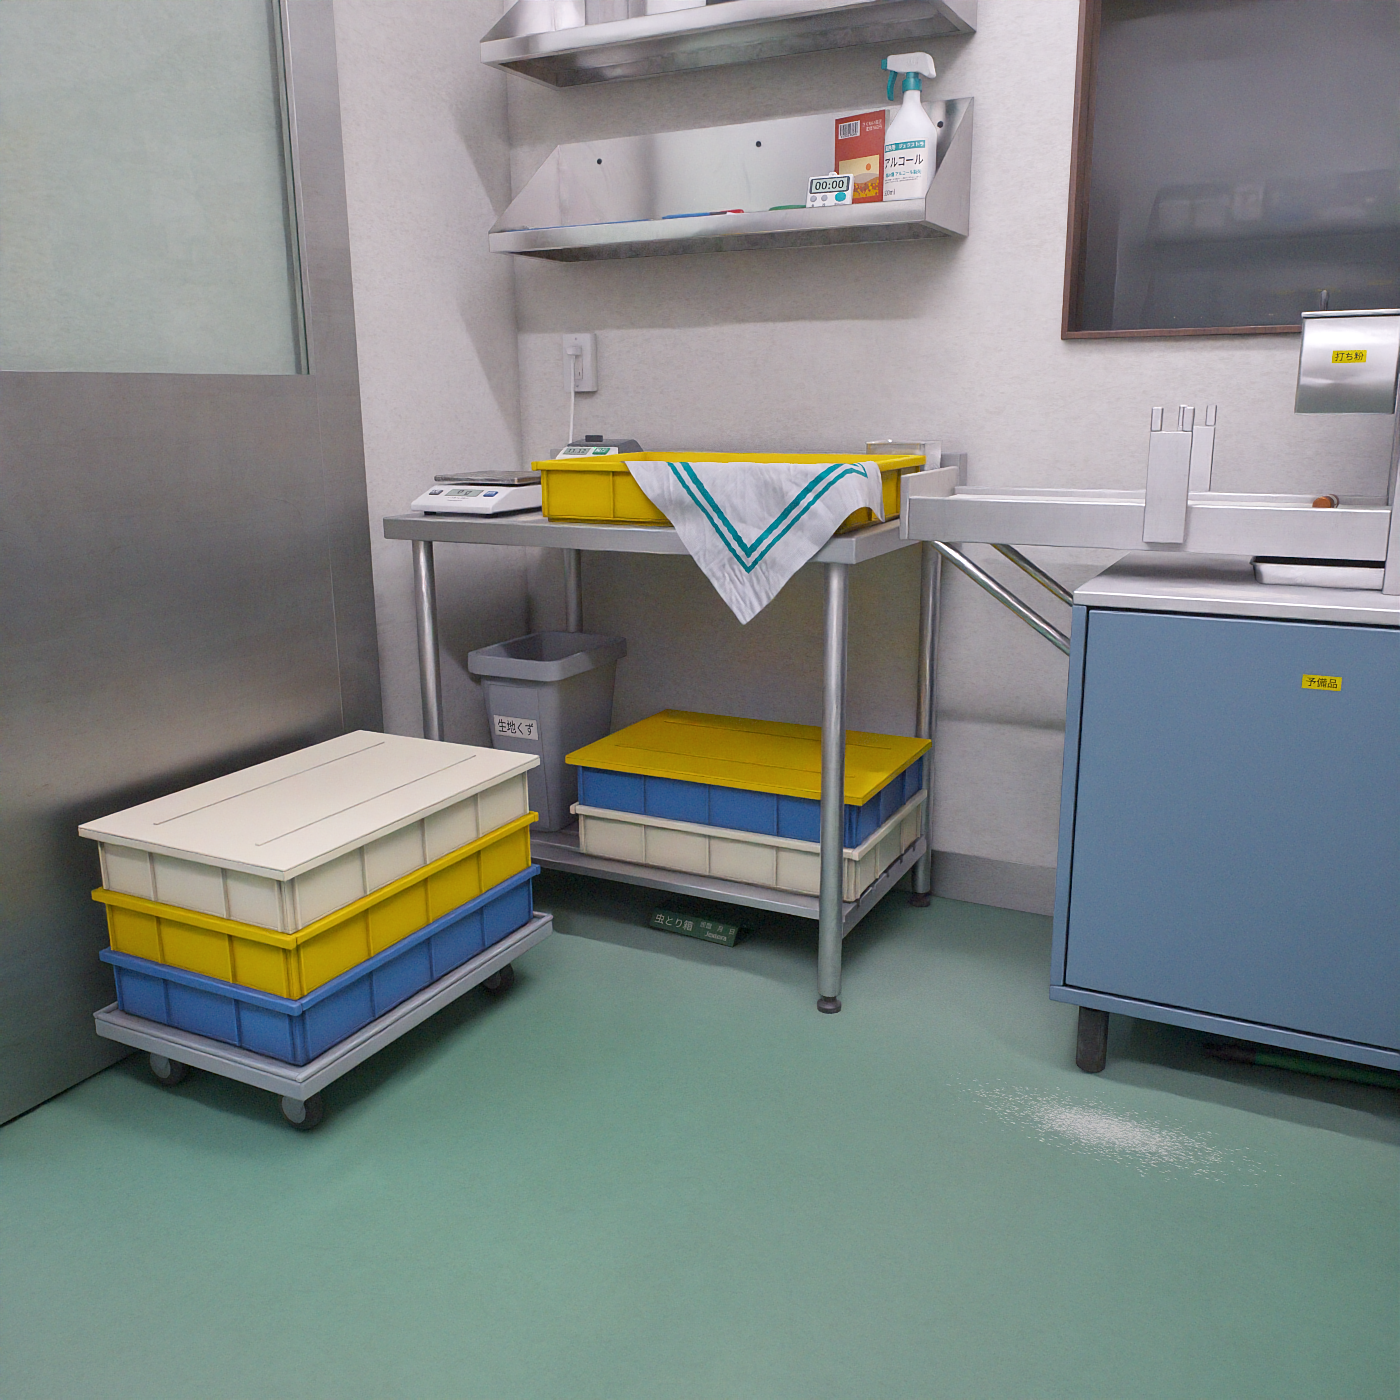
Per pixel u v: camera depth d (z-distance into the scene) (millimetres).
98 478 1822
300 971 1671
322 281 2172
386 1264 1503
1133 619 1712
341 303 2217
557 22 2564
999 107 2216
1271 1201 1604
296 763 2075
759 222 2190
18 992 1789
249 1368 1344
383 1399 1300
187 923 1723
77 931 1865
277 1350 1369
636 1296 1445
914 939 2385
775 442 2544
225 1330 1399
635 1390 1309
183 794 1917
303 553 2195
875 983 2208
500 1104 1841
